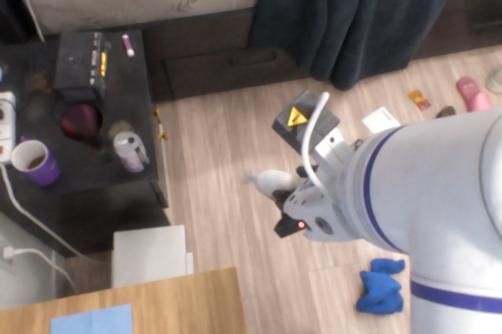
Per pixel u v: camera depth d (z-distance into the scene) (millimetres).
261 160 1979
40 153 1339
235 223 1880
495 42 2087
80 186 1338
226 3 1687
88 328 868
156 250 1534
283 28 1749
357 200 390
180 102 2086
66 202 1413
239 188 1934
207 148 2002
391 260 1778
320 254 1830
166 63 1833
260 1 1644
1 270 1380
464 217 292
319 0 1595
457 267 299
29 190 1336
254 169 1964
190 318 871
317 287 1784
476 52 2156
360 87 2101
